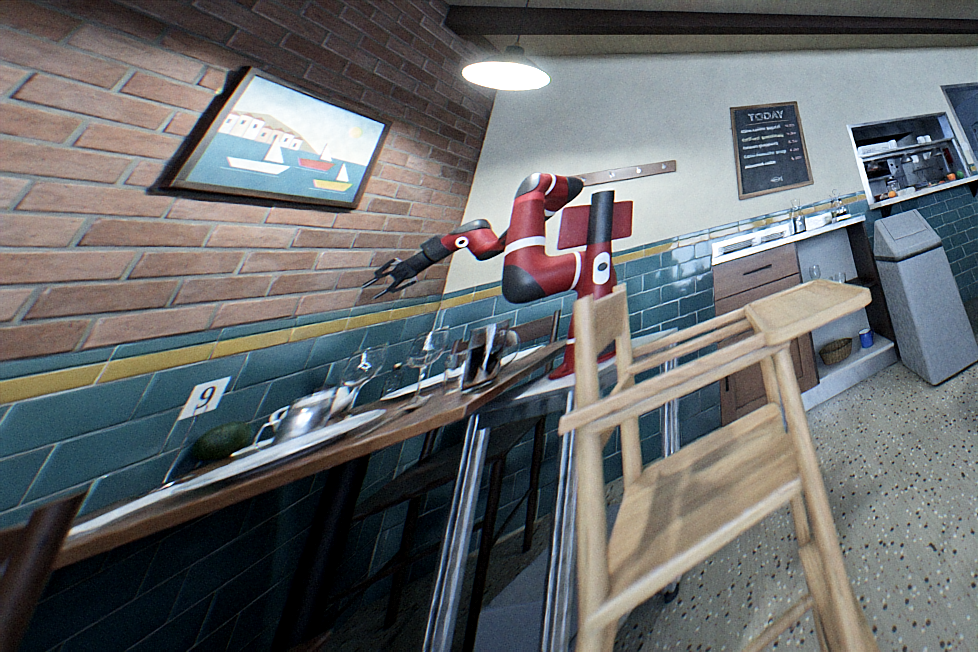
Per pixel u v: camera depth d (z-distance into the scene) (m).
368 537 1.251
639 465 0.622
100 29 0.768
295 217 1.100
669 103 2.568
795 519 0.690
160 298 0.825
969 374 1.611
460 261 1.743
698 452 0.638
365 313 1.295
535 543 1.290
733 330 0.775
